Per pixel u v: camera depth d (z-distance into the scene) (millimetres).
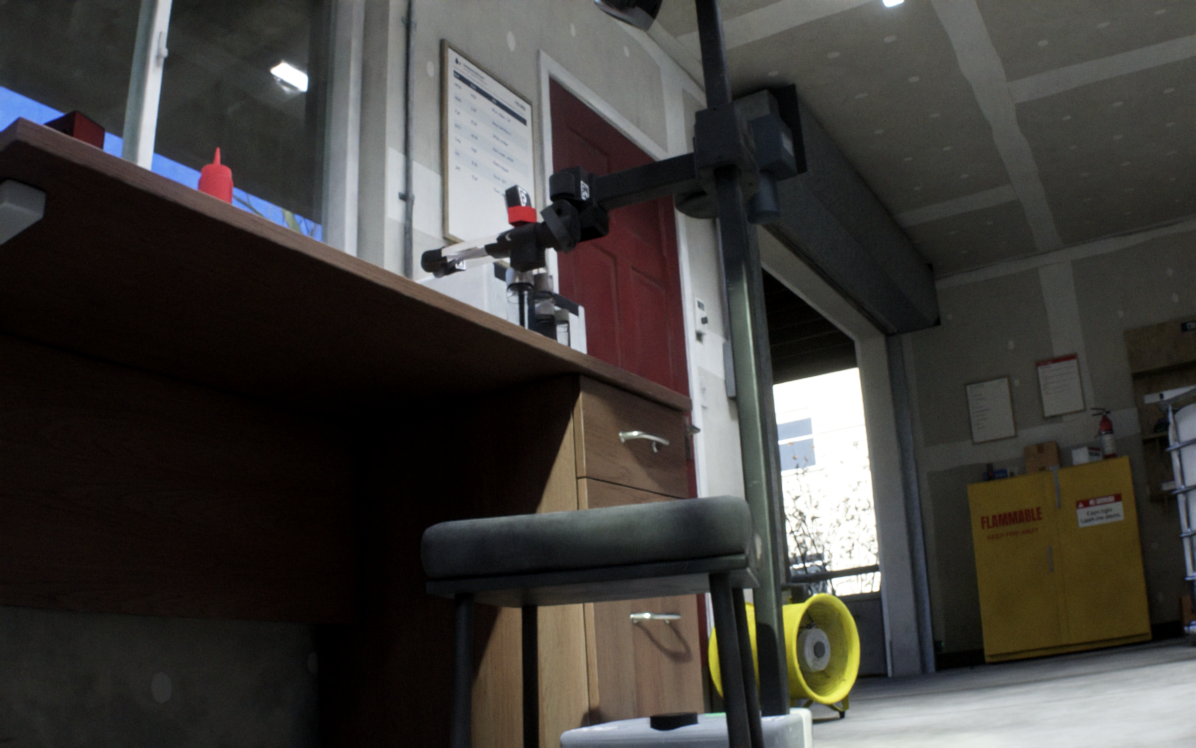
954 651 6700
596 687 1668
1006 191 5834
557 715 1695
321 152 5141
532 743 1282
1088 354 6572
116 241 1128
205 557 1656
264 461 1816
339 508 1965
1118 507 5894
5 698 1418
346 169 2540
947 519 6899
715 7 1706
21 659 1460
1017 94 4734
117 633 1636
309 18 4200
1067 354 6637
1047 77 4577
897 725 2886
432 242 2648
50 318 1343
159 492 1596
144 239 1132
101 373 1532
